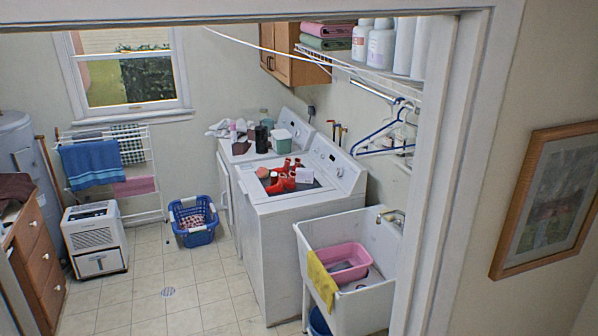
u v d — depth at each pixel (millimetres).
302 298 2459
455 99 703
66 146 2690
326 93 2845
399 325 1013
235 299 2707
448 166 750
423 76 1450
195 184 3594
